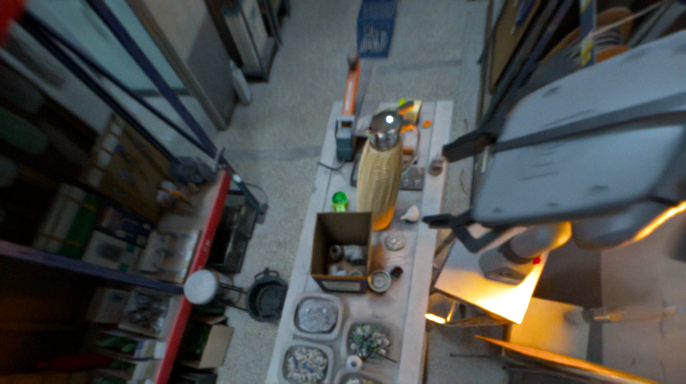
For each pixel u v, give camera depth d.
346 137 0.644
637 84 0.095
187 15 1.430
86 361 1.018
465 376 1.263
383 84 1.781
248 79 2.027
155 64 1.839
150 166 1.205
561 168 0.120
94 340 1.104
